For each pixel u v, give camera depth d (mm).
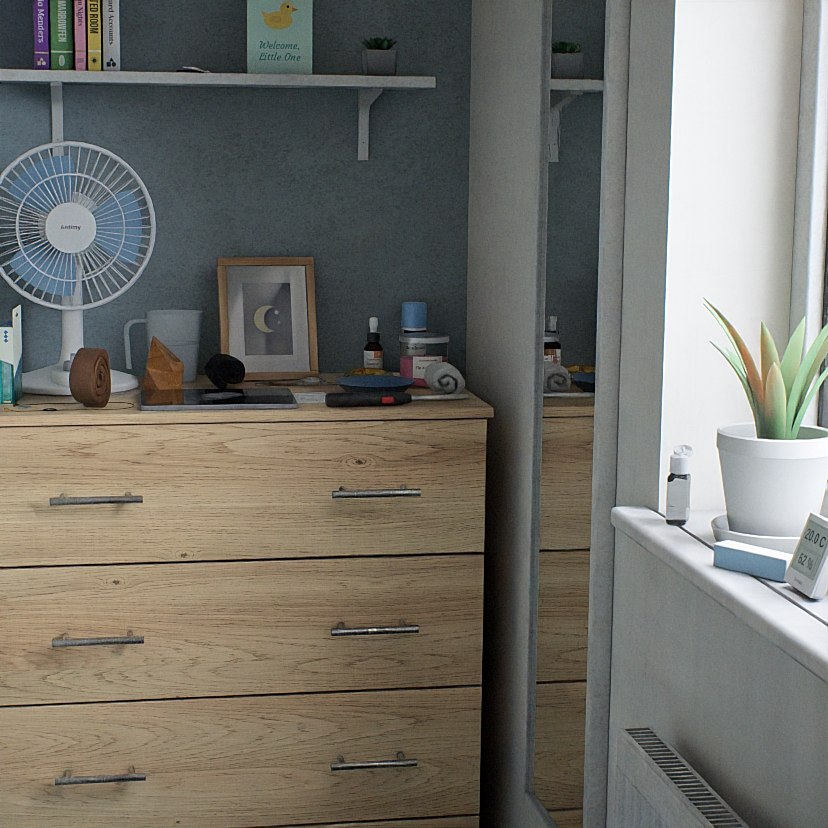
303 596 2821
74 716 2785
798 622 1705
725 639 1975
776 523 1980
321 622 2833
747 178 2151
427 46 3156
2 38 3025
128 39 3063
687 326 2166
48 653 2762
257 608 2811
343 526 2815
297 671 2838
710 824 1830
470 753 2912
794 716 1788
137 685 2795
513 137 2880
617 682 2374
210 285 3153
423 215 3202
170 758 2823
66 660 2769
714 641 2009
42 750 2784
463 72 3175
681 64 2115
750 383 1999
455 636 2877
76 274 2946
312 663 2841
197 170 3118
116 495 2743
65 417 2706
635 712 2299
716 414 2190
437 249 3216
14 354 2794
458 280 3231
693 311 2164
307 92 3131
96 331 3129
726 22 2116
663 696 2188
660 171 2166
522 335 2844
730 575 1882
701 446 2193
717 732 2005
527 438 2824
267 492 2785
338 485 2804
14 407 2769
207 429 2753
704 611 2040
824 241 2127
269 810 2866
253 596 2807
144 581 2772
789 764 1803
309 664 2840
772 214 2163
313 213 3166
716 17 2113
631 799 2084
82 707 2785
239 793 2852
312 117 3139
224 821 2855
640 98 2237
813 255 2127
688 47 2113
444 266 3223
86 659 2774
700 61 2118
